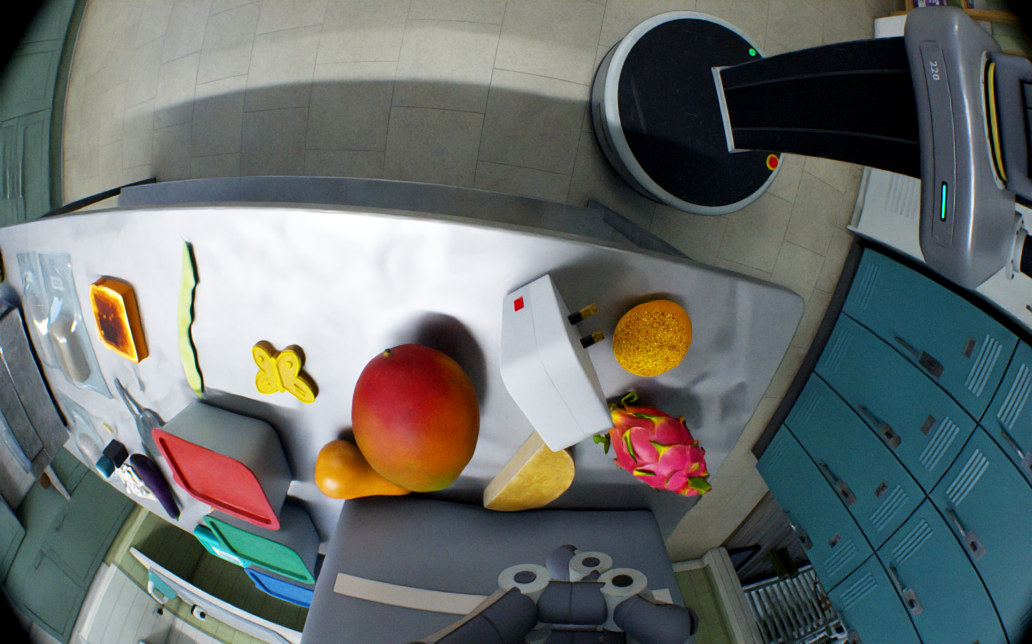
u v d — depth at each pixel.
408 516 0.387
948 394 0.629
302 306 0.295
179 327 0.286
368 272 0.285
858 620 0.662
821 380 1.295
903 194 0.803
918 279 0.794
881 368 0.961
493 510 0.422
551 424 0.206
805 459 1.295
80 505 0.872
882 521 0.773
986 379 0.457
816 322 1.380
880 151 0.337
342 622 0.247
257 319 0.298
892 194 0.861
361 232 0.269
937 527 0.513
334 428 0.364
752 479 1.904
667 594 0.330
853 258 1.183
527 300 0.258
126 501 1.392
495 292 0.299
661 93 0.740
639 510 0.453
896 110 0.265
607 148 0.902
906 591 0.520
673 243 1.196
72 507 0.784
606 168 1.072
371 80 0.894
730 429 0.394
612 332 0.322
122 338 0.273
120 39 0.483
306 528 0.472
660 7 0.803
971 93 0.075
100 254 0.235
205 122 0.852
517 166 1.062
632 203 1.128
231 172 0.967
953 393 0.598
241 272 0.274
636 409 0.339
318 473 0.320
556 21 0.839
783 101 0.523
